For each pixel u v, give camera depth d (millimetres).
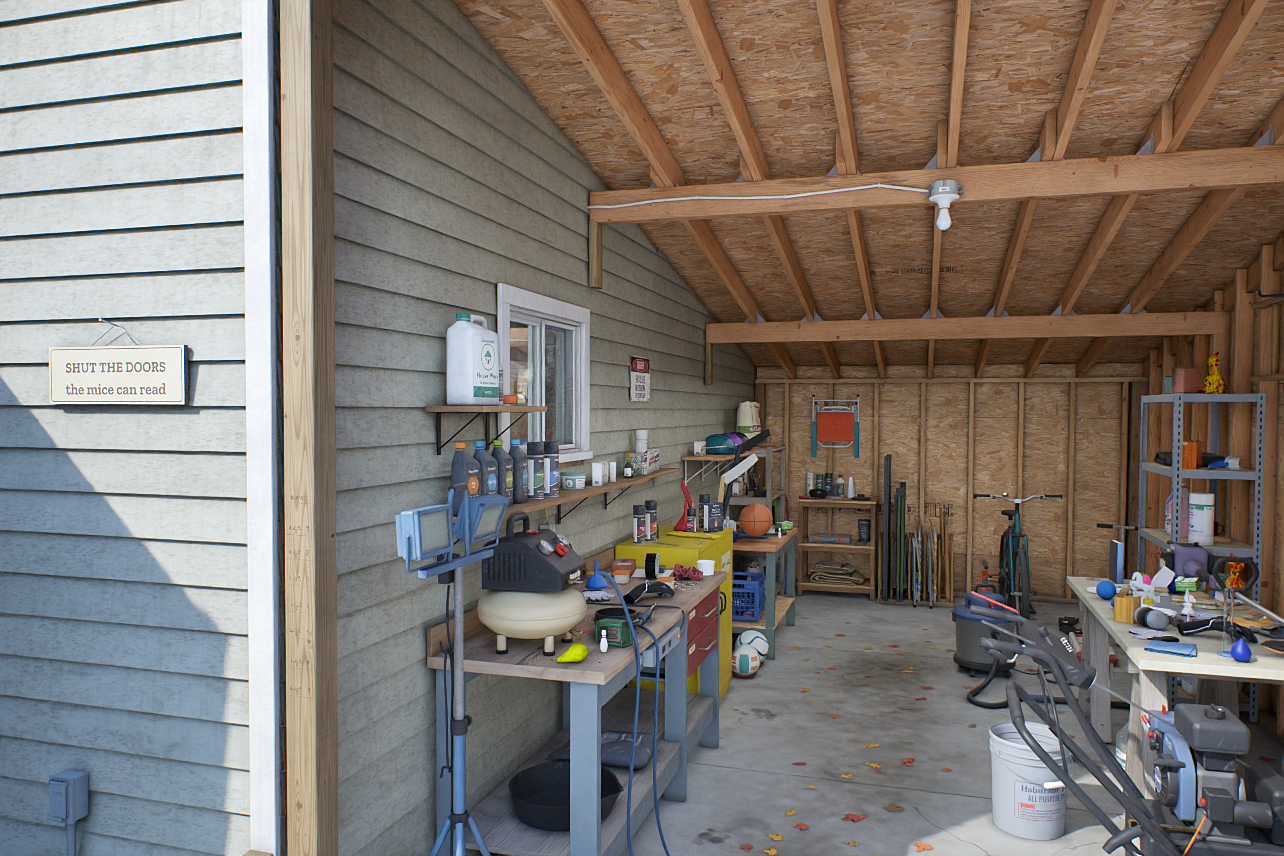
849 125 3518
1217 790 2773
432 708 2961
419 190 2857
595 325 4391
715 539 4940
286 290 2223
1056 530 7912
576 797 2792
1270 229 4655
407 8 2769
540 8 3063
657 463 5236
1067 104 3305
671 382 5733
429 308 2919
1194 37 3039
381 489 2675
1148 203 4408
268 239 2210
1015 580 6804
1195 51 3120
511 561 2911
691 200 4121
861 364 8318
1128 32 3030
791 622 6950
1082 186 3657
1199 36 3032
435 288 2943
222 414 2283
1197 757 2912
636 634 3196
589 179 4283
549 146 3829
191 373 2306
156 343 2329
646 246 5161
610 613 3271
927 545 7871
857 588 7921
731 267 5604
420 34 2831
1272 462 4866
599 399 4454
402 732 2787
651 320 5295
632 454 4693
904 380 8155
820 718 4870
